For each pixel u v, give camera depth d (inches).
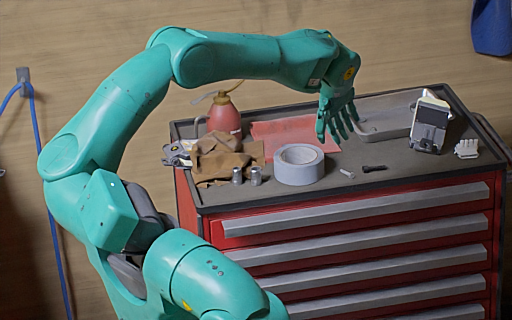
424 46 134.46
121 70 83.13
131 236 73.47
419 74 135.87
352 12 131.04
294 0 129.17
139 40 127.84
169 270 72.23
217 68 85.85
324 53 91.43
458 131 117.85
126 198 74.08
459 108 121.41
